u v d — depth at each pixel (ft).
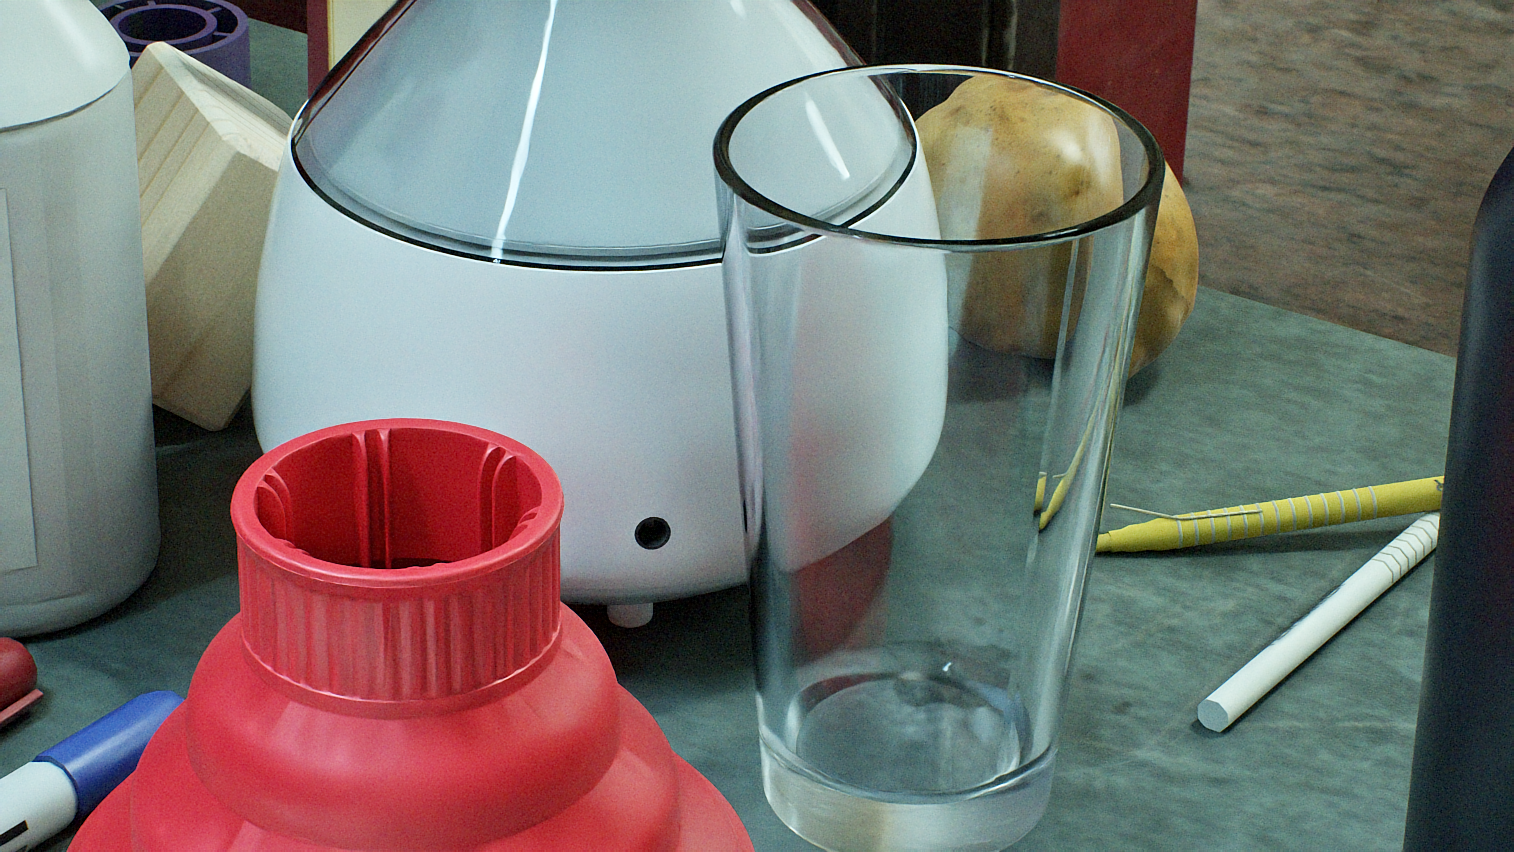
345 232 2.535
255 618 2.069
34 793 2.389
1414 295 9.958
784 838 2.443
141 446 2.653
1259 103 11.135
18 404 2.541
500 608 2.042
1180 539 2.787
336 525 2.176
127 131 2.547
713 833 2.221
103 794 2.430
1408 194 10.558
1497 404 2.078
